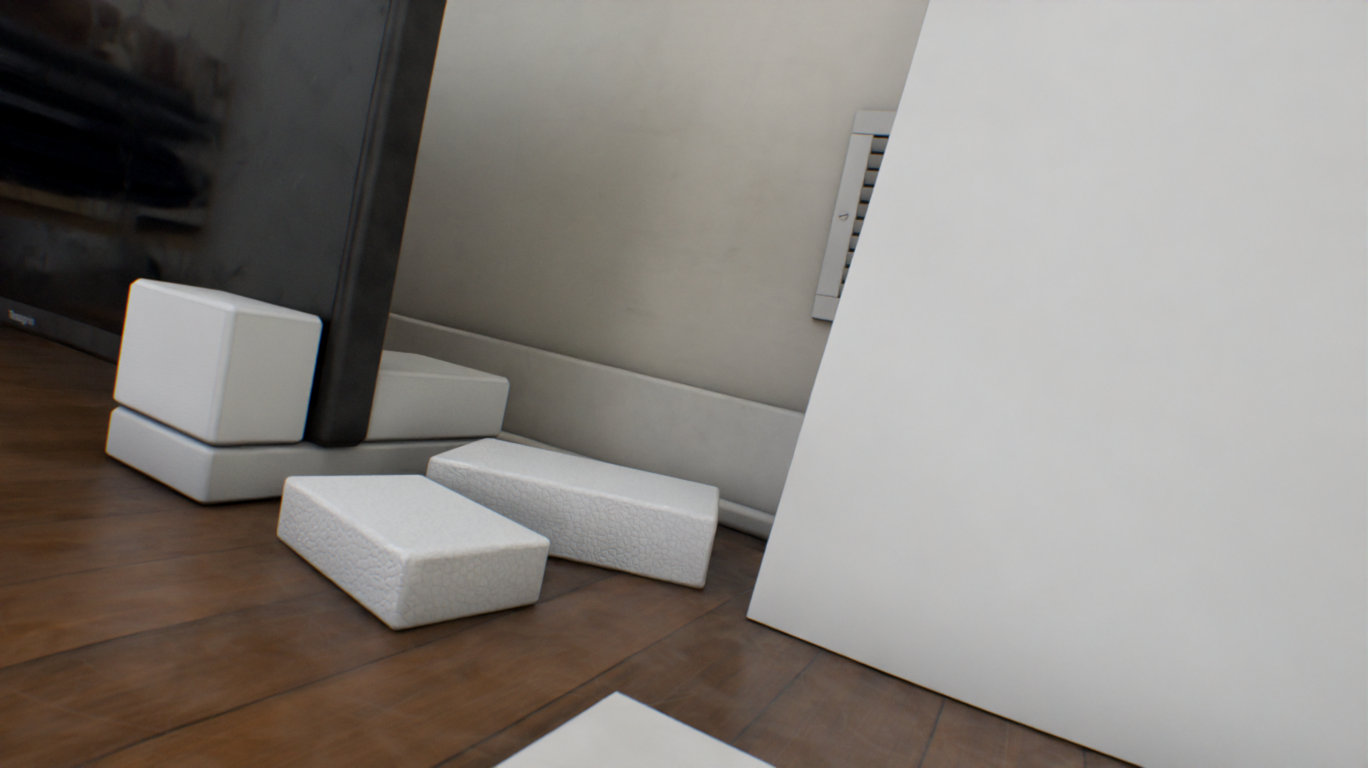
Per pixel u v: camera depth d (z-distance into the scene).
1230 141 0.341
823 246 0.541
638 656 0.296
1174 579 0.301
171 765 0.177
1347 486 0.288
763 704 0.278
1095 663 0.303
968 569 0.332
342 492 0.329
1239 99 0.345
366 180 0.391
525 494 0.390
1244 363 0.313
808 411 0.381
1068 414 0.335
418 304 0.720
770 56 0.565
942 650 0.327
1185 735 0.284
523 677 0.260
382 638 0.267
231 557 0.306
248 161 0.435
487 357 0.659
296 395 0.388
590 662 0.282
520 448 0.464
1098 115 0.369
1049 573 0.319
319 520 0.313
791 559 0.363
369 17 0.393
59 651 0.215
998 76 0.395
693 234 0.589
